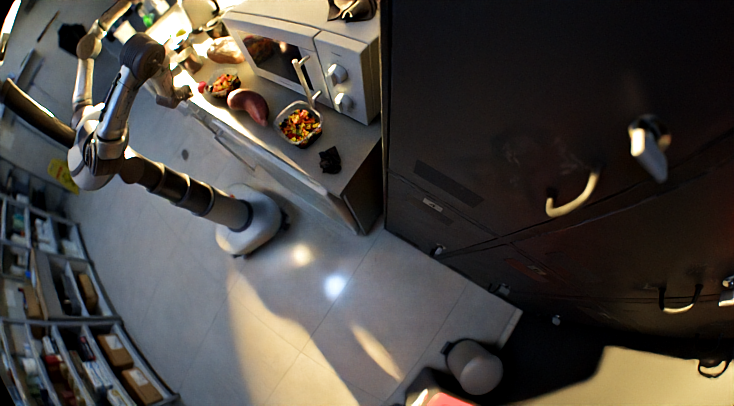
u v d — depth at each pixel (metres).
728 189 0.057
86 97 0.362
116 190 1.655
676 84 0.069
